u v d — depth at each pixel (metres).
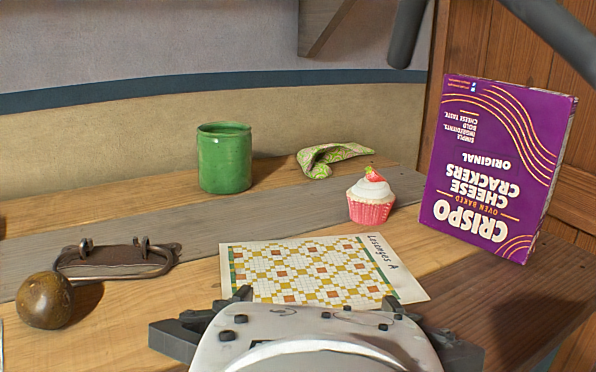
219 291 0.391
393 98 0.933
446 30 0.936
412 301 0.380
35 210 0.538
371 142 0.948
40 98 0.557
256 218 0.545
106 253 0.439
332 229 0.522
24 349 0.291
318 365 0.083
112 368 0.285
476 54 0.824
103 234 0.484
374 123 0.931
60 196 0.589
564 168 0.660
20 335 0.305
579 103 0.624
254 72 0.732
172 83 0.661
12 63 0.517
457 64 0.883
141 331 0.328
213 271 0.423
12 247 0.439
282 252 0.463
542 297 0.381
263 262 0.442
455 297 0.387
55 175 0.612
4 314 0.328
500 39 0.757
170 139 0.698
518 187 0.422
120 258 0.432
